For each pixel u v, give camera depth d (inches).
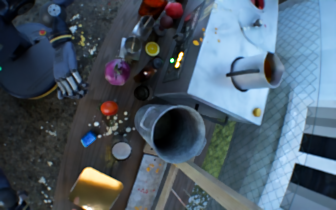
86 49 46.56
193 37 18.00
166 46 26.75
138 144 25.39
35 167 40.83
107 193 20.24
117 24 23.47
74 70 13.80
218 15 15.90
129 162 24.88
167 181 24.99
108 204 20.26
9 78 30.14
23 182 38.96
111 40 23.26
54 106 43.40
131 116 24.87
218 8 15.91
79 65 45.99
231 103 16.72
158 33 25.36
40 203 40.85
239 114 17.25
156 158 26.47
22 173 38.92
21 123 39.27
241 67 15.42
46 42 33.47
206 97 15.42
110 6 48.59
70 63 13.65
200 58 15.06
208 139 30.61
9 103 37.61
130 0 24.03
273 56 14.12
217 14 15.85
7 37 16.78
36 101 41.13
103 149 23.29
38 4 39.26
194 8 21.75
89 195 19.26
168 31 26.81
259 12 18.73
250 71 12.75
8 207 14.43
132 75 24.74
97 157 22.94
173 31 27.17
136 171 25.34
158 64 17.50
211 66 15.57
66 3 13.08
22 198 14.34
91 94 22.47
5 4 12.71
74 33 44.76
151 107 15.02
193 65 15.31
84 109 22.13
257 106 18.52
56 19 12.25
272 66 15.32
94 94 22.64
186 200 29.28
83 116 22.10
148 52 25.27
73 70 13.75
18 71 31.03
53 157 43.26
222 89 16.18
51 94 39.87
